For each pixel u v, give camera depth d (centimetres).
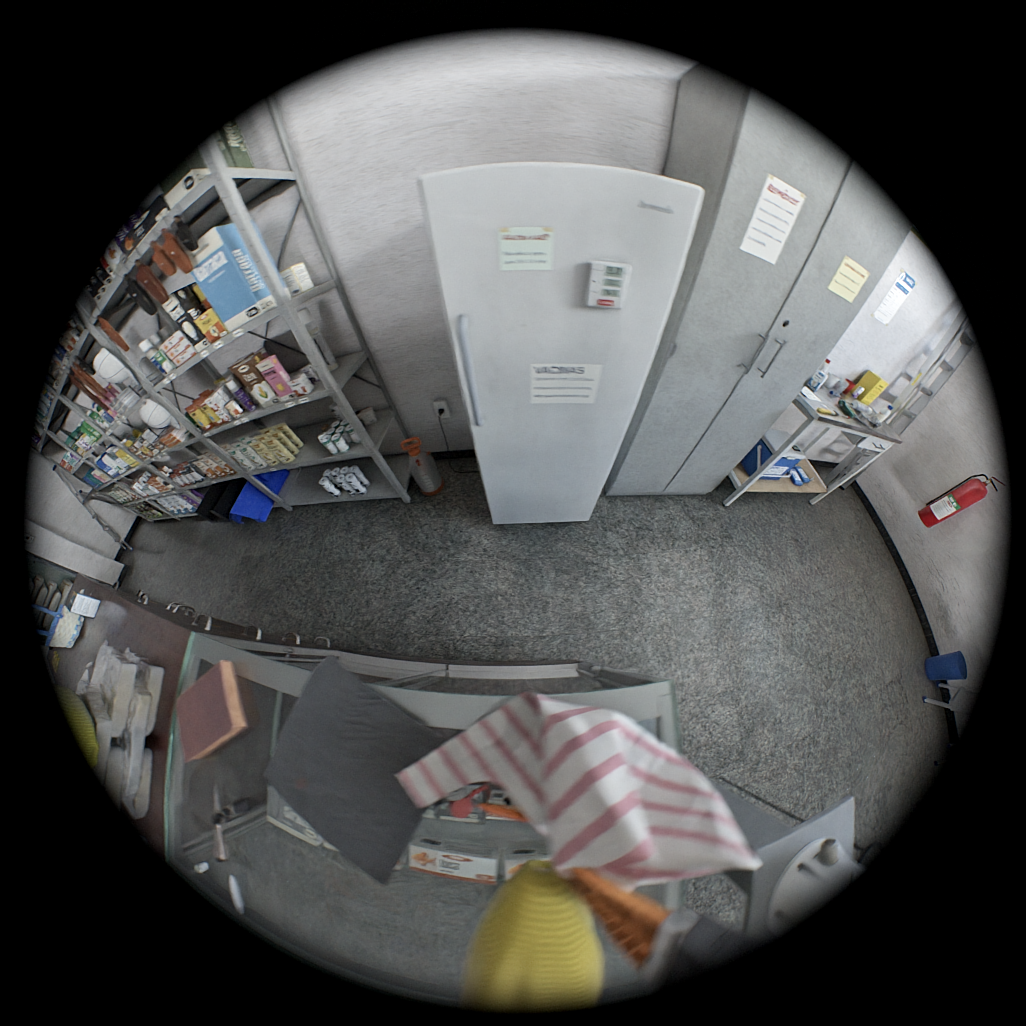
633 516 143.6
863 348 65.3
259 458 110.6
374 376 112.9
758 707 82.3
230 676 26.1
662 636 107.9
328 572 132.6
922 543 79.6
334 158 30.0
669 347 68.3
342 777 21.4
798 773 58.8
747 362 65.7
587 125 29.0
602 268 36.3
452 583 127.9
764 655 94.9
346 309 79.6
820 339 49.0
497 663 87.9
